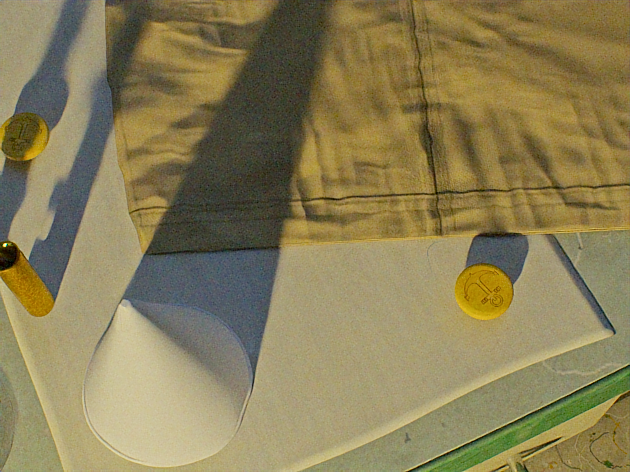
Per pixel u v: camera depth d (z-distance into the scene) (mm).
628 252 453
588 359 431
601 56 497
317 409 422
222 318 440
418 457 413
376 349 434
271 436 417
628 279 447
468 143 475
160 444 400
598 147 474
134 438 400
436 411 422
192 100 487
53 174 472
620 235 457
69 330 438
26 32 509
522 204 461
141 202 461
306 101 485
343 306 442
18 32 510
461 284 436
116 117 483
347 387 426
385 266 450
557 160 471
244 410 421
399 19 507
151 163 471
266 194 464
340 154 473
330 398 424
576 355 432
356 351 433
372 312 441
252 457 413
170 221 457
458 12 509
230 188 465
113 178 471
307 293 445
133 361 363
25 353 434
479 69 493
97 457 413
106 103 489
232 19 507
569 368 429
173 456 407
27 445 416
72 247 456
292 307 442
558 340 434
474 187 465
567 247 454
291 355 433
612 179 466
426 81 490
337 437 417
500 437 418
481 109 483
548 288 445
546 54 497
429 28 505
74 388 427
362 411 422
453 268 450
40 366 431
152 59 497
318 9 510
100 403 399
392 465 412
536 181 466
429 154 472
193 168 470
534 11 510
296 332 437
